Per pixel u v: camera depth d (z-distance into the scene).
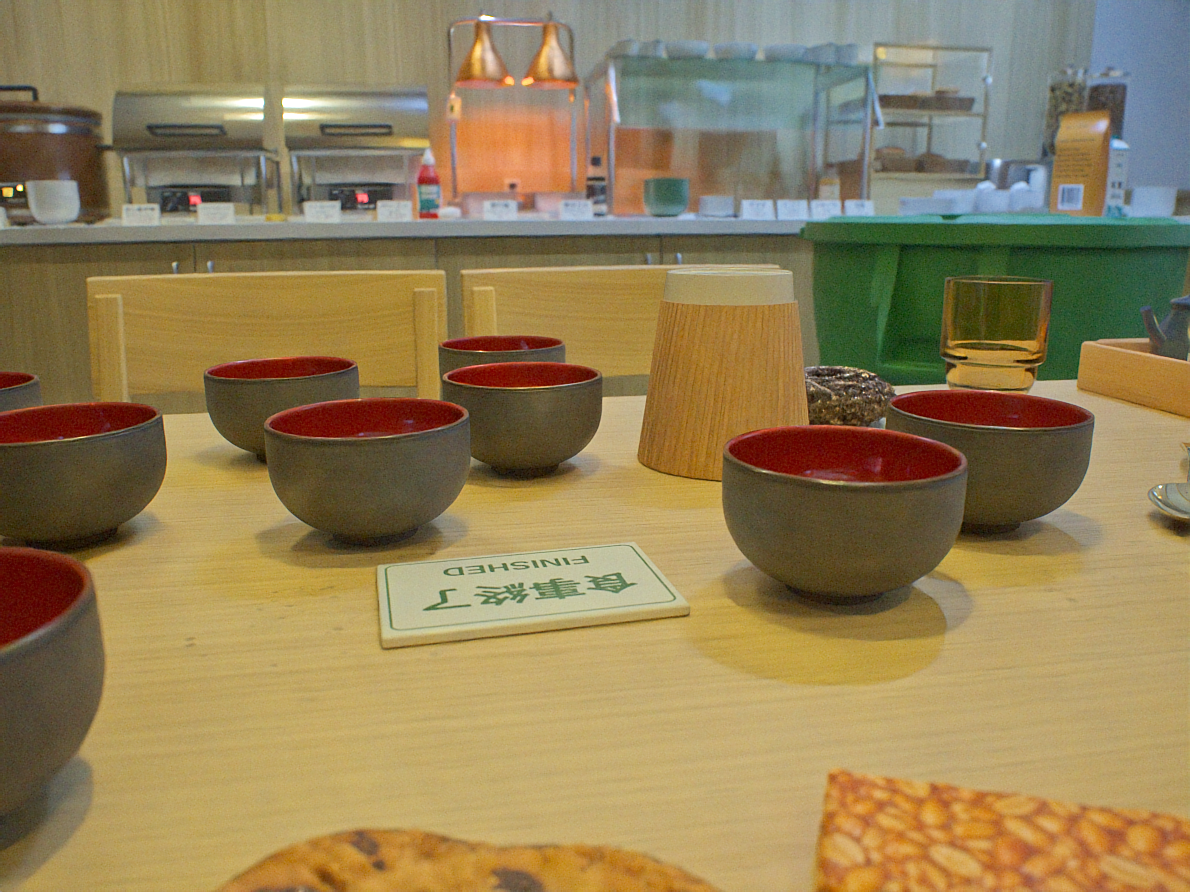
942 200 2.626
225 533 0.427
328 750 0.251
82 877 0.200
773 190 3.190
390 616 0.325
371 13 2.853
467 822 0.221
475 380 0.553
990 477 0.387
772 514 0.321
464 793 0.232
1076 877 0.179
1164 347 0.731
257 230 2.278
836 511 0.309
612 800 0.229
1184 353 0.719
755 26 3.068
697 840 0.214
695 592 0.357
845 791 0.208
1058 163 2.741
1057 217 1.422
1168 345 0.727
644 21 3.002
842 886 0.179
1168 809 0.221
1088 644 0.310
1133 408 0.696
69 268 2.241
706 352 0.503
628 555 0.383
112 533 0.422
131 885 0.198
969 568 0.379
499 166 3.032
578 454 0.567
